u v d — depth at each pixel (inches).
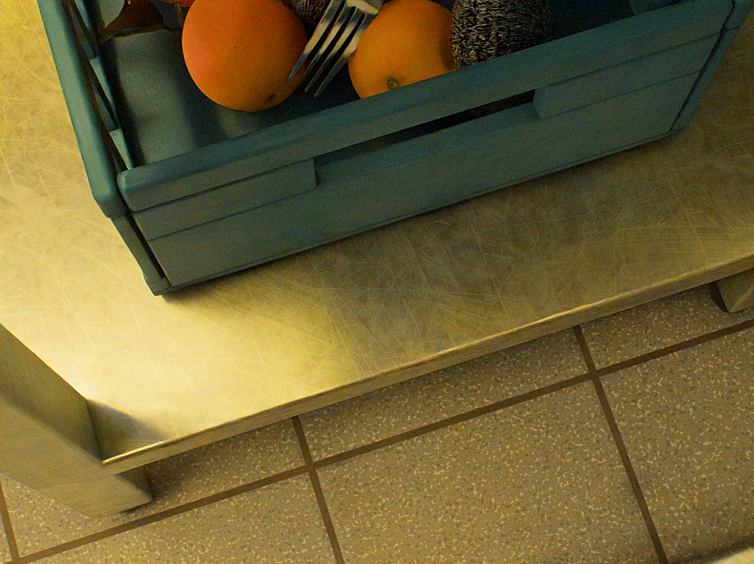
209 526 35.88
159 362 28.97
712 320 37.31
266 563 35.63
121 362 28.97
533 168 28.79
